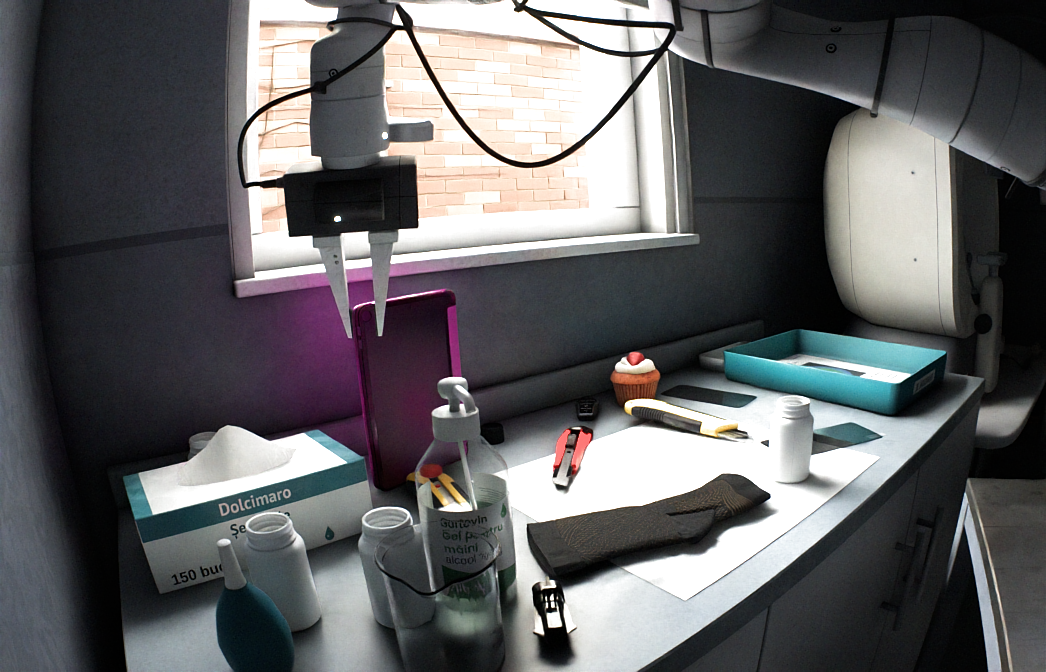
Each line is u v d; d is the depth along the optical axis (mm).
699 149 1113
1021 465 2143
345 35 478
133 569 452
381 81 513
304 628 398
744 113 1192
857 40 349
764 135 1240
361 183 531
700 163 1118
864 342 1018
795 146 1321
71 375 547
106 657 416
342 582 471
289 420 720
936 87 309
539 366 942
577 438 773
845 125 1135
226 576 318
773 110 1257
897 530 647
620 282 1023
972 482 510
